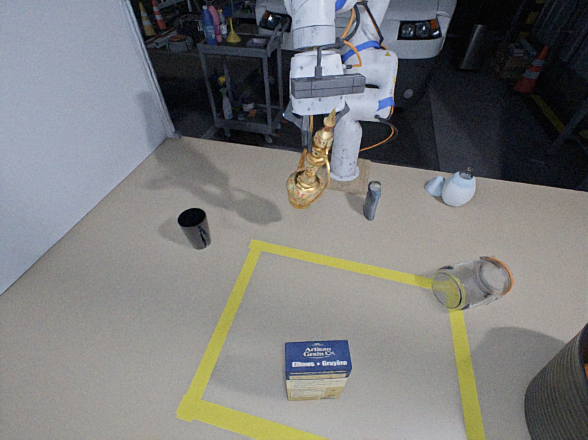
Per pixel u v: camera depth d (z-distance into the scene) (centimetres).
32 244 80.2
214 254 83.4
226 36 232.4
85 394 58.8
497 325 68.2
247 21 600.6
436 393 58.5
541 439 49.6
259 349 64.8
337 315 70.2
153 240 87.3
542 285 75.6
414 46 223.4
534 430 51.4
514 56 349.0
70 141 85.7
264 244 85.9
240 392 58.9
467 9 654.2
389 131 281.8
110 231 90.0
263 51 205.1
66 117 83.3
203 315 70.5
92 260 82.2
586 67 280.1
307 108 52.3
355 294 74.1
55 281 77.5
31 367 62.5
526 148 259.1
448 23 219.9
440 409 56.6
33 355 64.2
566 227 89.8
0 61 66.3
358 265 80.4
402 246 85.0
